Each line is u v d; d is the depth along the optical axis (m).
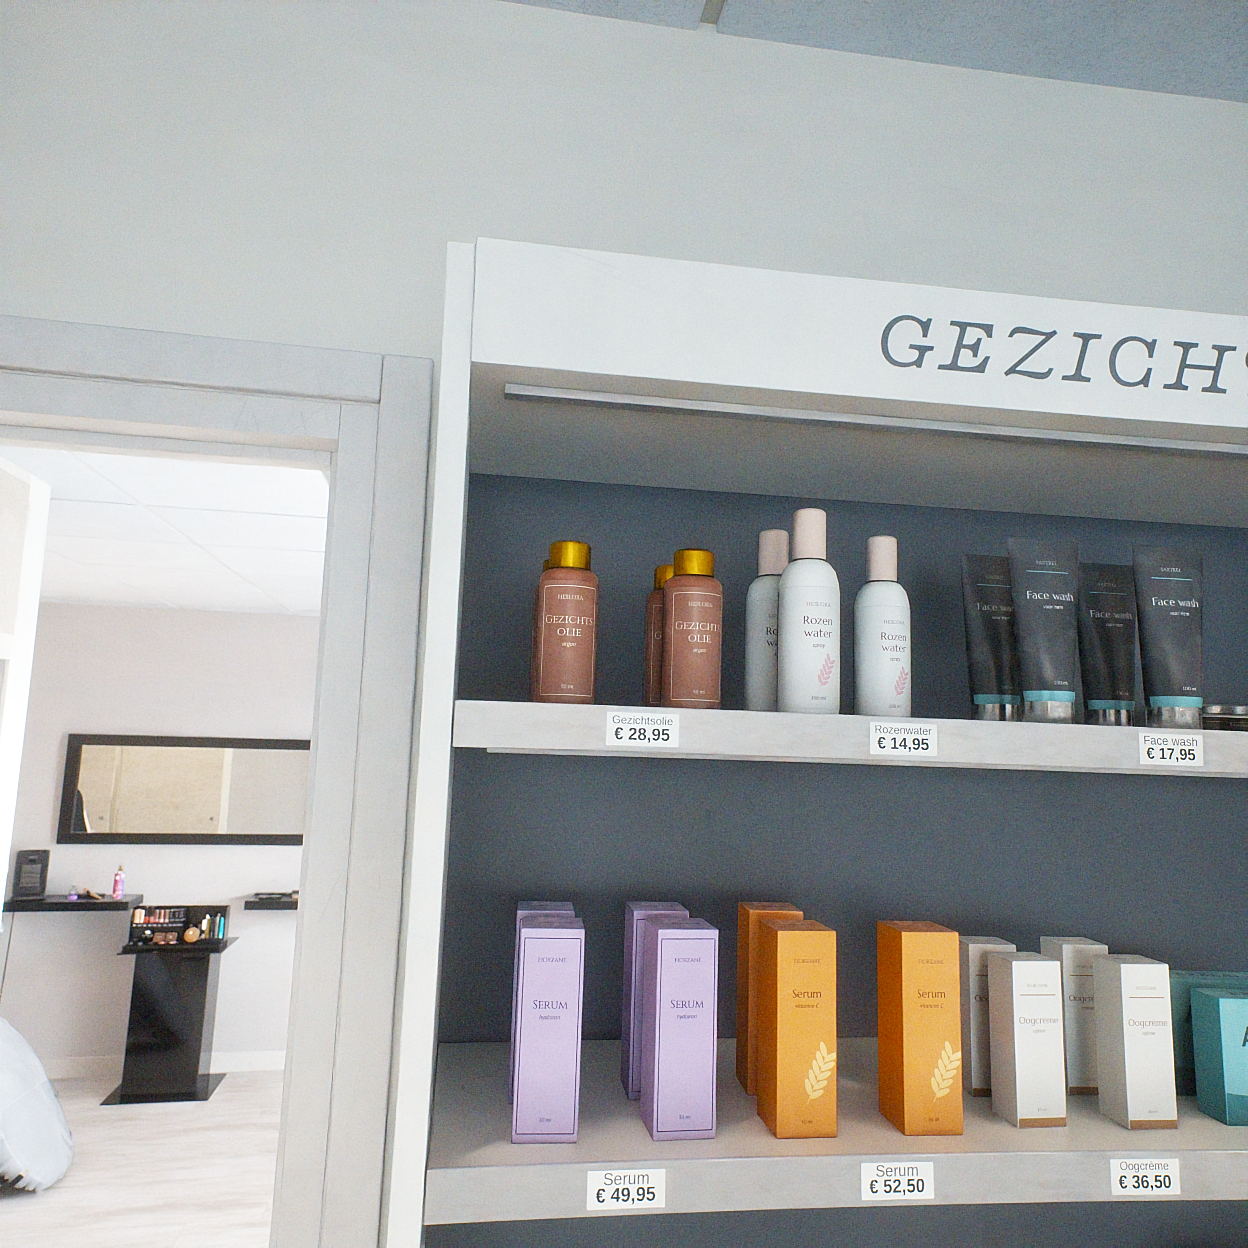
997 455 0.751
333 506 0.903
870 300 0.643
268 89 0.896
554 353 0.604
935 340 0.647
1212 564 0.950
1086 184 1.022
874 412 0.663
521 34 0.942
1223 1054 0.683
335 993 0.814
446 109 0.921
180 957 5.134
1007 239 1.000
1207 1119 0.687
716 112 0.965
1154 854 0.905
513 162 0.926
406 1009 0.555
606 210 0.935
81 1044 5.363
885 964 0.666
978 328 0.653
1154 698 0.711
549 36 0.947
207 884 5.553
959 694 0.893
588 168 0.937
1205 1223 0.870
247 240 0.877
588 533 0.856
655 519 0.867
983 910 0.872
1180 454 0.715
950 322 0.650
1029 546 0.715
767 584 0.742
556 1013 0.606
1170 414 0.668
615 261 0.618
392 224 0.900
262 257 0.877
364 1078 0.799
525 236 0.919
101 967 5.421
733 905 0.837
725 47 0.975
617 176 0.941
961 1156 0.597
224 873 5.573
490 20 0.939
